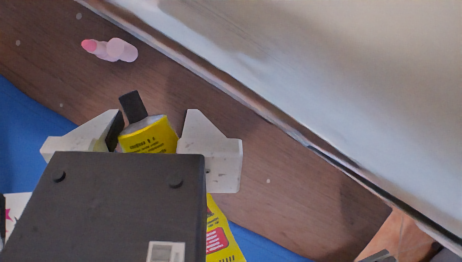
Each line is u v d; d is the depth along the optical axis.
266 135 0.342
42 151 0.111
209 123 0.139
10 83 0.316
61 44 0.312
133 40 0.316
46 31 0.307
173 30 0.238
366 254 1.246
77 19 0.307
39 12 0.302
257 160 0.347
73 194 0.085
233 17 0.095
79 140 0.117
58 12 0.304
